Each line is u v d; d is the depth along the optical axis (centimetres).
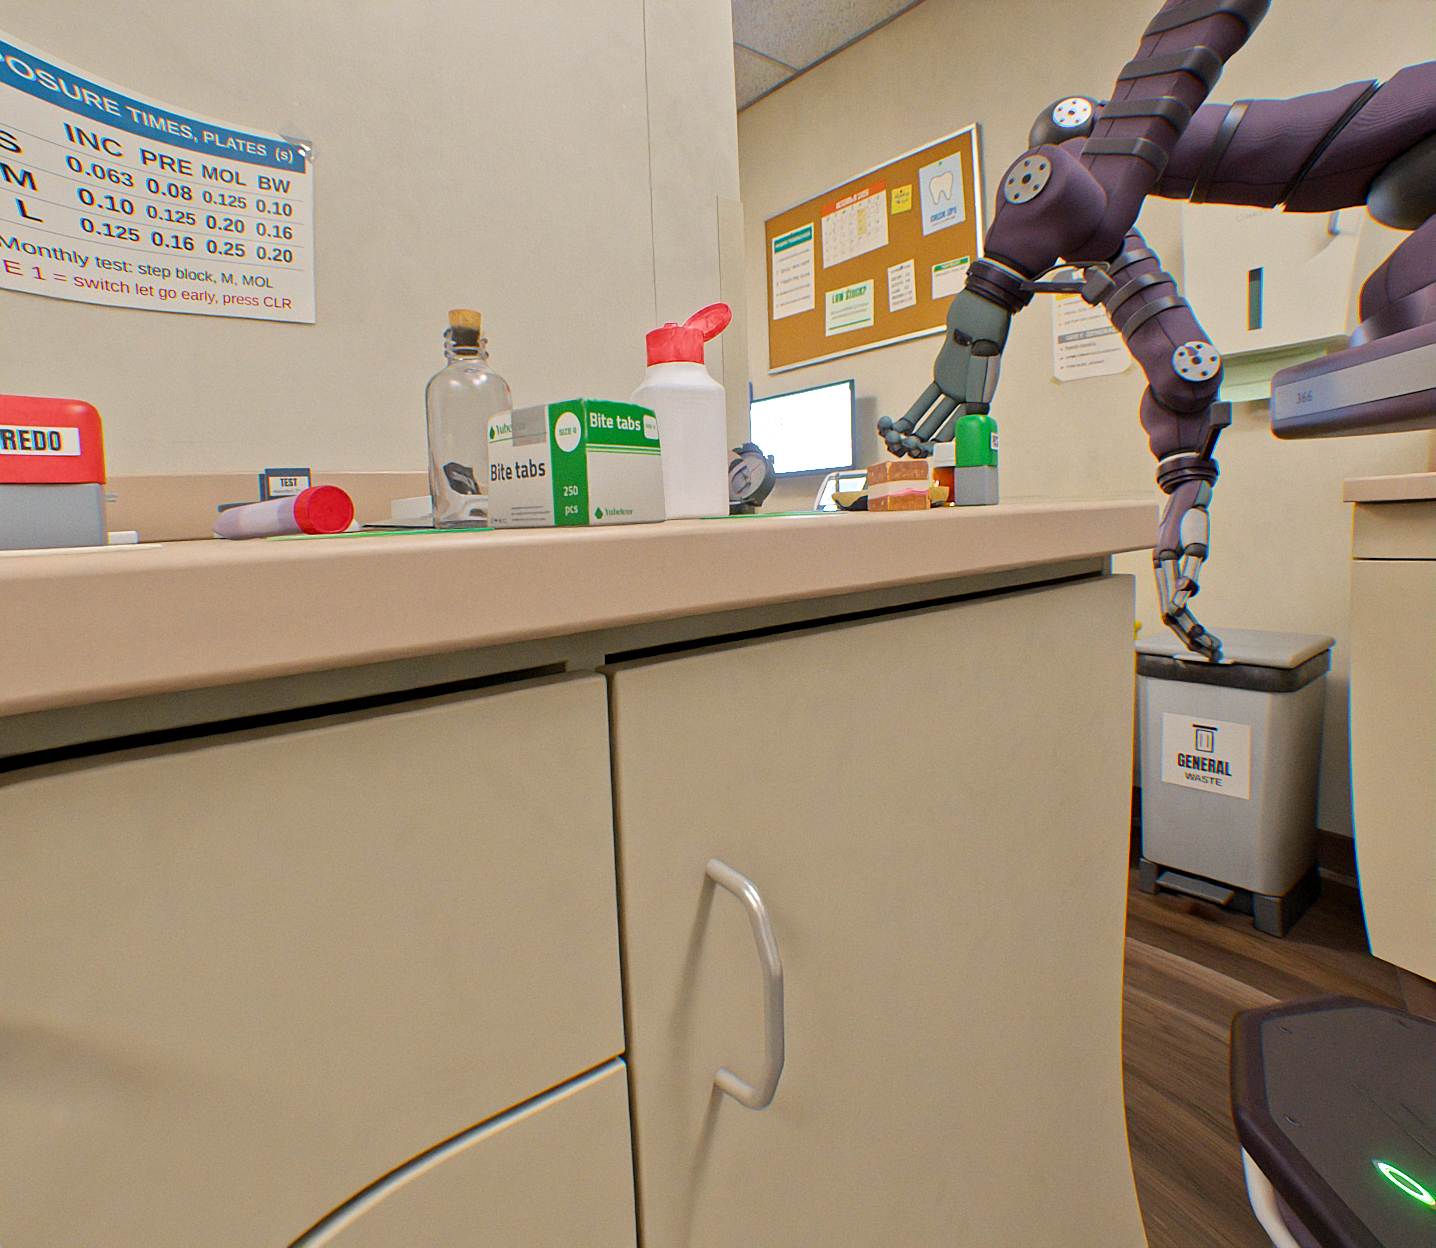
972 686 43.6
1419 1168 75.3
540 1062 27.3
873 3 230.5
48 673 17.1
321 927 22.6
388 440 65.3
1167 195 88.2
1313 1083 80.3
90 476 33.4
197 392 56.3
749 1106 30.7
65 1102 19.3
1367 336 74.7
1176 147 83.8
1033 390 214.8
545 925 27.3
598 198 77.2
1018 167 66.9
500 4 69.7
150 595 18.4
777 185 286.2
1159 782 158.7
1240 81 170.4
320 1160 22.7
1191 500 80.5
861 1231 39.3
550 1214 27.7
